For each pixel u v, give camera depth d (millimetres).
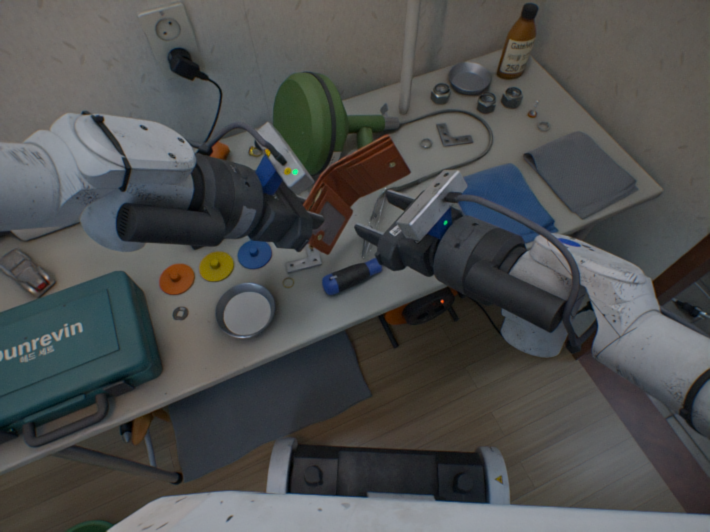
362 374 1430
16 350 644
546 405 1376
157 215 411
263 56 855
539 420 1356
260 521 65
